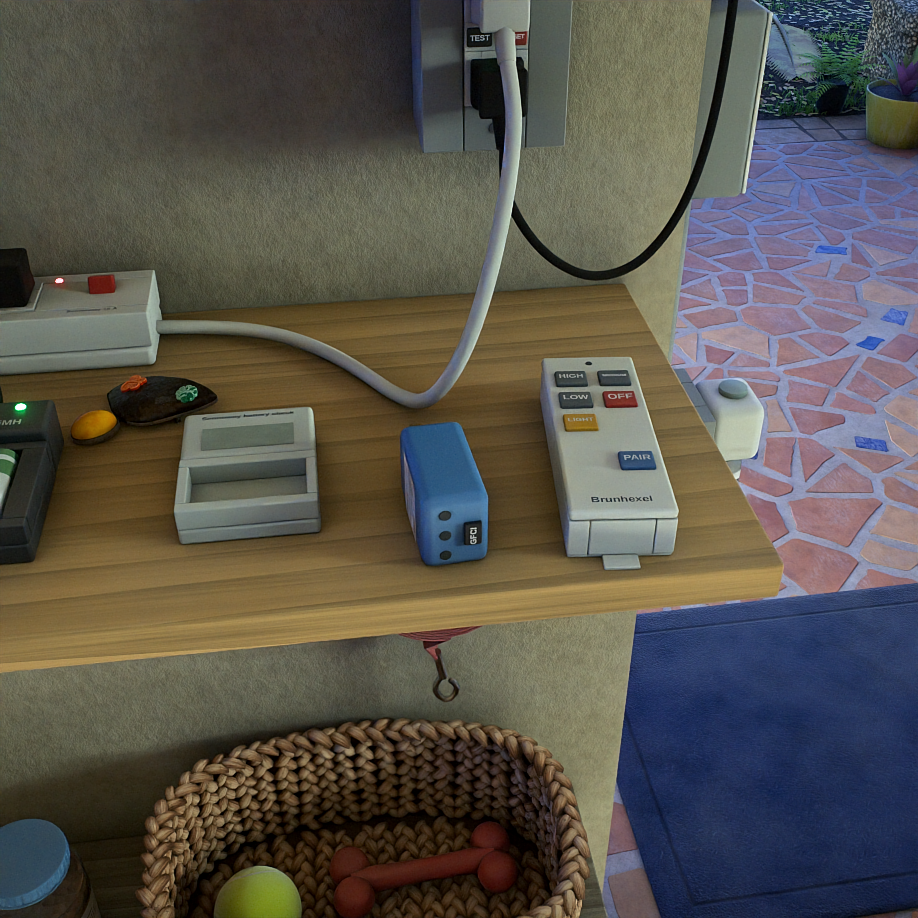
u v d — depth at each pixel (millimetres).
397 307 696
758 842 1680
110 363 633
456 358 559
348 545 510
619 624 904
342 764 916
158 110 622
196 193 652
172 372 634
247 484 533
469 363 640
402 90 634
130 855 956
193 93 619
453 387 619
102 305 625
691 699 1910
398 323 679
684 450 569
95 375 631
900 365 2813
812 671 1961
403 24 613
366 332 670
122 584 489
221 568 497
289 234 674
